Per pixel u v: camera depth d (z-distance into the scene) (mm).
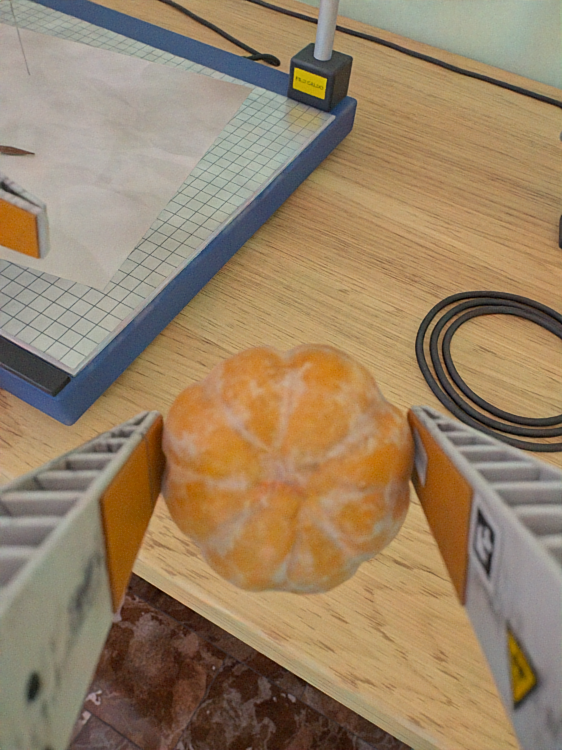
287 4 670
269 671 1082
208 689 1056
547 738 72
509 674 84
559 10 578
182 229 370
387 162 503
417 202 474
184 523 130
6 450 314
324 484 123
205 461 124
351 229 447
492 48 630
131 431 133
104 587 100
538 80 630
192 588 281
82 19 527
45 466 109
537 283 429
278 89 485
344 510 124
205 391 132
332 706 1057
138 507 120
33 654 72
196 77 479
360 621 279
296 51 606
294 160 429
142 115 440
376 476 125
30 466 310
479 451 114
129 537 113
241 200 392
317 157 462
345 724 1042
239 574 127
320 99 464
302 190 470
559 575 70
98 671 1057
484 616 94
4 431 321
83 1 548
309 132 447
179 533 296
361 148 512
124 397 341
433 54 629
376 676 265
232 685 1063
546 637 72
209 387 132
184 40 520
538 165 521
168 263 351
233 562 126
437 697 262
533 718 76
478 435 122
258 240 430
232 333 376
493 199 485
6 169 389
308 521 124
